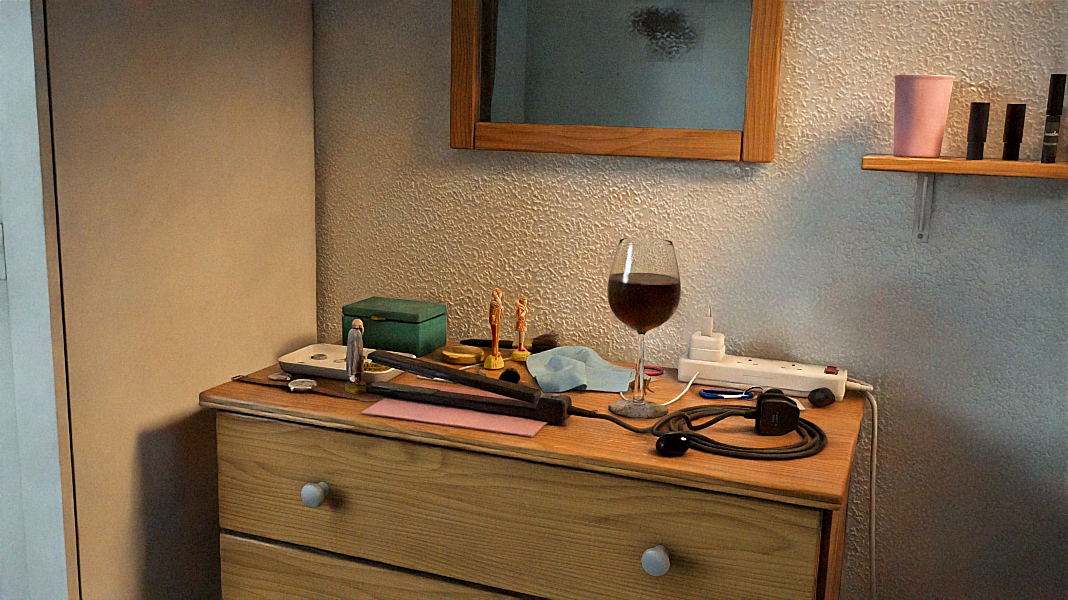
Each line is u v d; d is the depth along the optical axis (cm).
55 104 120.6
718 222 150.7
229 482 136.1
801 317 148.4
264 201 160.8
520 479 119.3
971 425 142.1
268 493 133.9
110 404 133.6
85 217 126.6
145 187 135.9
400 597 128.6
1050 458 138.9
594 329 161.0
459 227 166.9
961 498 144.2
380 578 129.3
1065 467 138.4
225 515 137.3
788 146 145.1
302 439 130.3
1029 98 132.6
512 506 120.3
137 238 135.4
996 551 143.6
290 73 164.0
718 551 111.5
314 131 174.3
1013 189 135.1
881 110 139.7
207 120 146.3
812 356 148.8
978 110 125.5
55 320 124.0
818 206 144.9
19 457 130.0
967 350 140.6
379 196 171.6
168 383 143.8
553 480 117.7
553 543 119.1
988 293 138.4
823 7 140.3
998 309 138.3
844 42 140.0
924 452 145.1
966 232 138.2
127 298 134.7
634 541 115.1
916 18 136.1
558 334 163.5
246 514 135.9
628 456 114.2
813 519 106.9
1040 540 141.2
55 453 126.7
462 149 164.4
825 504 105.3
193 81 142.7
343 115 171.6
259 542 136.0
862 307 145.0
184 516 149.8
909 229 140.9
